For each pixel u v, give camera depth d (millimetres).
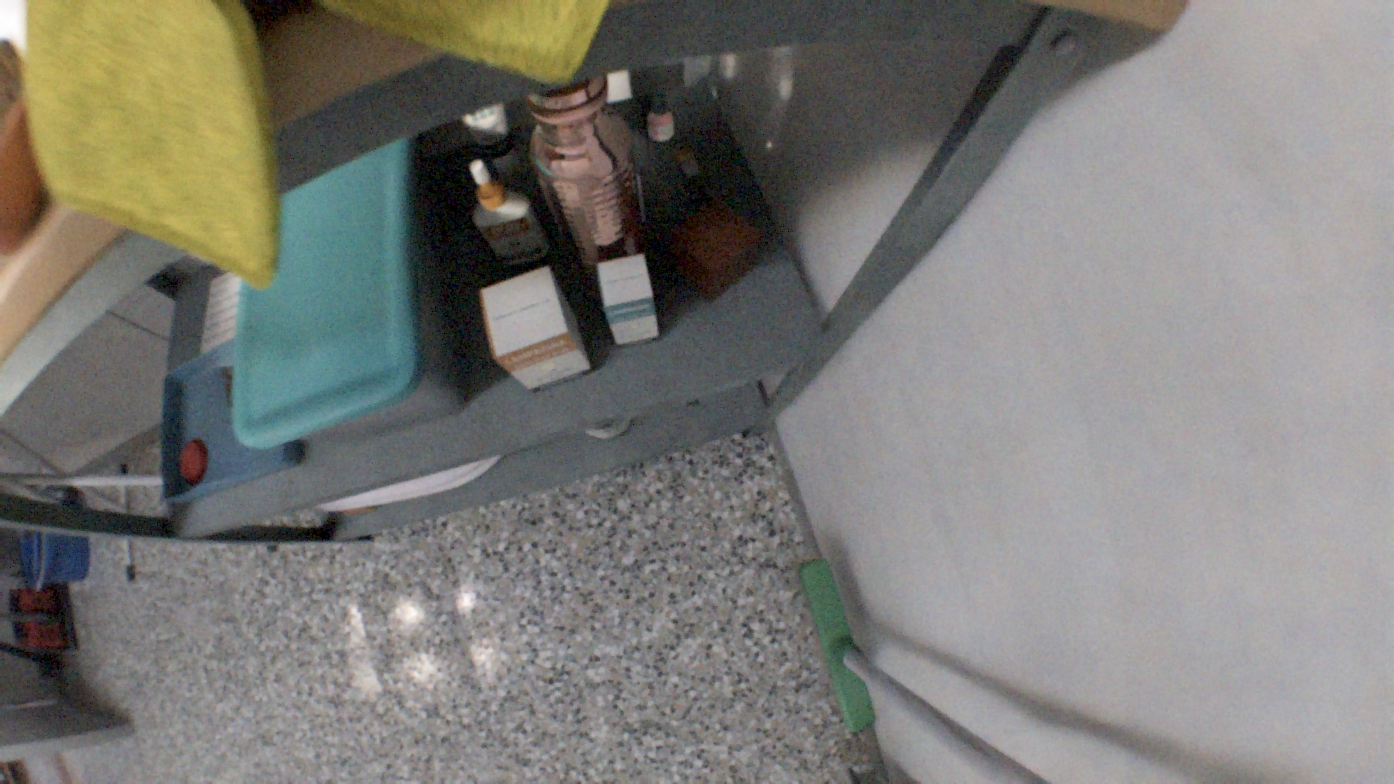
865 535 579
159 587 788
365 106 89
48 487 748
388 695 782
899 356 390
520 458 808
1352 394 60
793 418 768
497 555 881
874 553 561
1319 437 75
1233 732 95
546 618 850
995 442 288
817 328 485
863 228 384
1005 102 149
